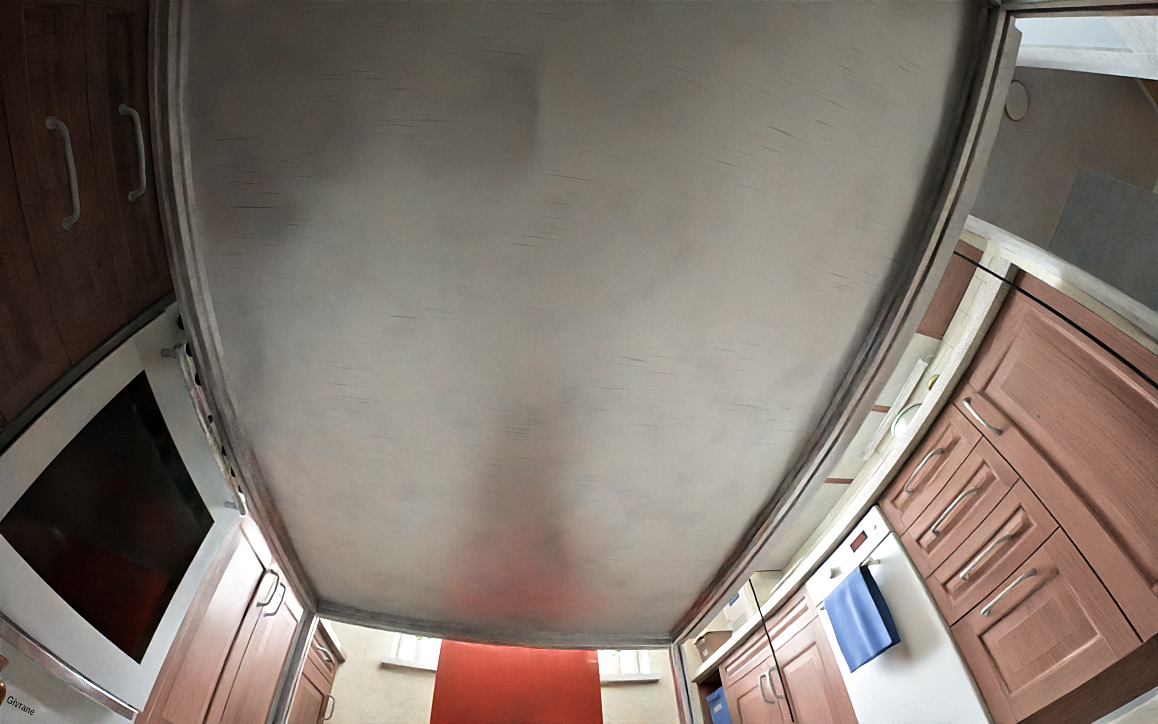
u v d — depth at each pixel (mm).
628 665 2195
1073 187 1426
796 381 676
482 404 689
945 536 858
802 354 645
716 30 390
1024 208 2005
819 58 397
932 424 963
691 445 750
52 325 401
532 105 446
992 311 767
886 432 1721
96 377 484
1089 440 499
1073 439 539
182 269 491
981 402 805
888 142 449
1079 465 516
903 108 419
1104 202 1230
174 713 625
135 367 579
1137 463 384
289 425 710
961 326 1331
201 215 487
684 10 378
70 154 338
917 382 1561
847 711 995
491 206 515
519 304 593
